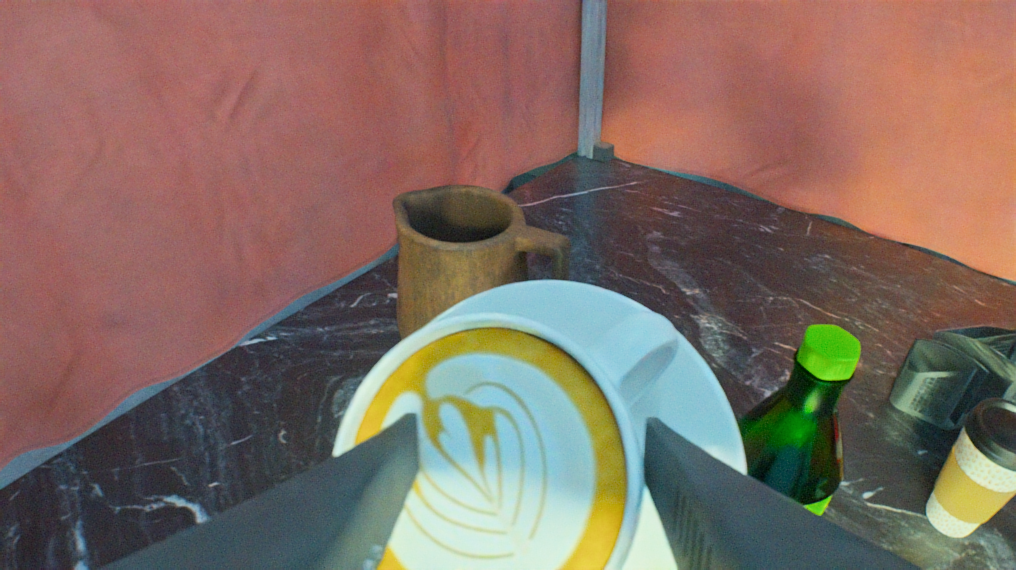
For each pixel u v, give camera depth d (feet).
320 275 2.256
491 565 0.494
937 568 1.171
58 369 1.526
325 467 0.399
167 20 1.457
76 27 1.258
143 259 1.631
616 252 2.425
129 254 1.593
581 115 3.180
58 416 1.561
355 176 2.201
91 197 1.456
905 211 2.353
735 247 2.428
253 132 1.826
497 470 0.523
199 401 1.763
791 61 2.416
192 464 1.551
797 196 2.663
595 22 2.843
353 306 2.170
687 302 2.115
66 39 1.251
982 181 2.086
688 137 2.968
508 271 1.493
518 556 0.488
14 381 1.437
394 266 2.395
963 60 1.928
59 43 1.243
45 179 1.365
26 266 1.378
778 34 2.414
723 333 1.958
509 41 2.659
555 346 0.541
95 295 1.587
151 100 1.489
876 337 1.894
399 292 1.608
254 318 2.067
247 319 2.038
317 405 1.744
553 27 2.809
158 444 1.611
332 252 2.250
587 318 0.686
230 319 1.958
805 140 2.513
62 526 1.354
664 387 0.626
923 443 1.491
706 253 2.395
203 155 1.698
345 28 1.922
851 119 2.371
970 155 2.085
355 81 2.042
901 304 2.044
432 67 2.254
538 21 2.745
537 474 0.507
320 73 1.915
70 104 1.322
